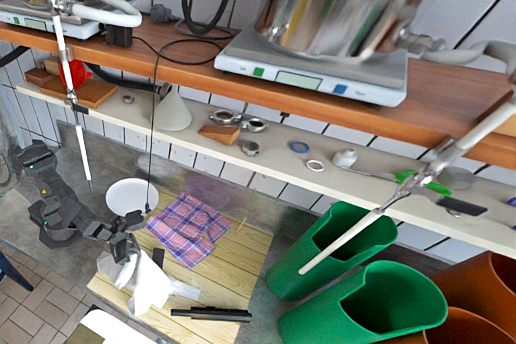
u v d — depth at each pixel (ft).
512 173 1.974
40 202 3.757
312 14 1.293
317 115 1.553
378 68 1.379
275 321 2.876
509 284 2.100
